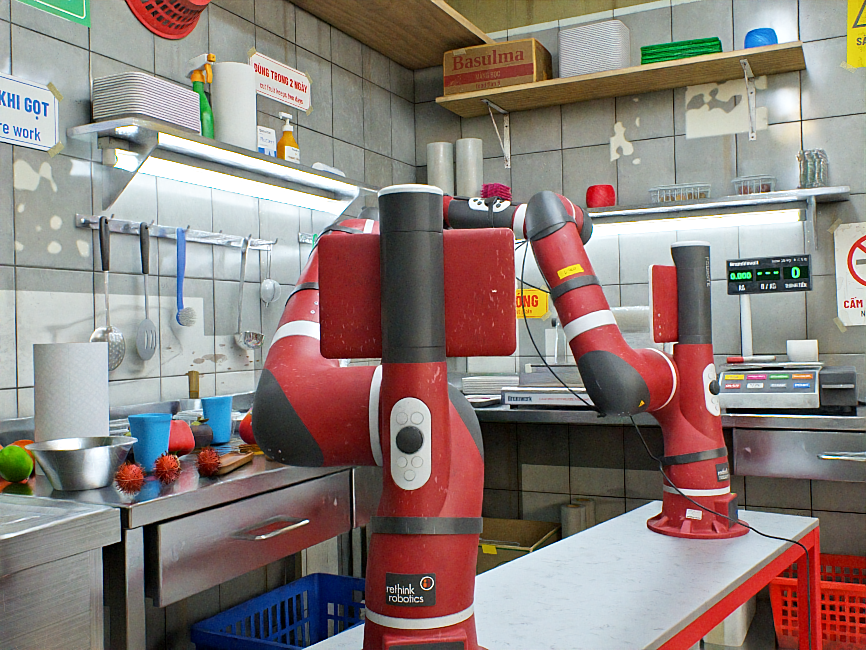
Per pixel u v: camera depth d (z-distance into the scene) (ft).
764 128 9.129
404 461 3.334
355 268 3.585
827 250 8.863
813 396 7.242
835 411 7.455
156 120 6.128
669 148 9.575
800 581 6.114
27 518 3.728
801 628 6.112
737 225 9.255
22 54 5.802
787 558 5.528
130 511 3.924
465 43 9.913
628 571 4.914
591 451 9.978
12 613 3.372
